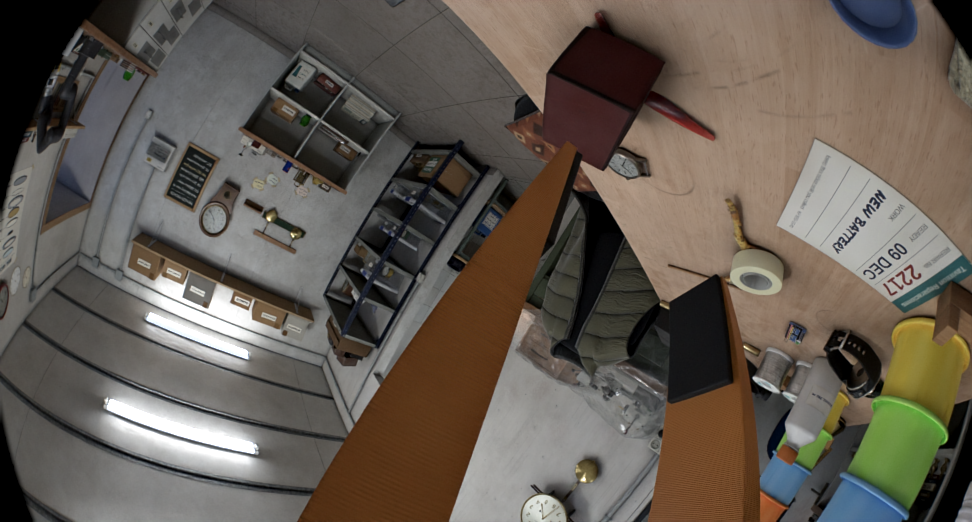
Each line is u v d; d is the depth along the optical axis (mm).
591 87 136
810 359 348
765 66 94
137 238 1401
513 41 186
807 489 1277
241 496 1297
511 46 193
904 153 58
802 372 365
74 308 768
